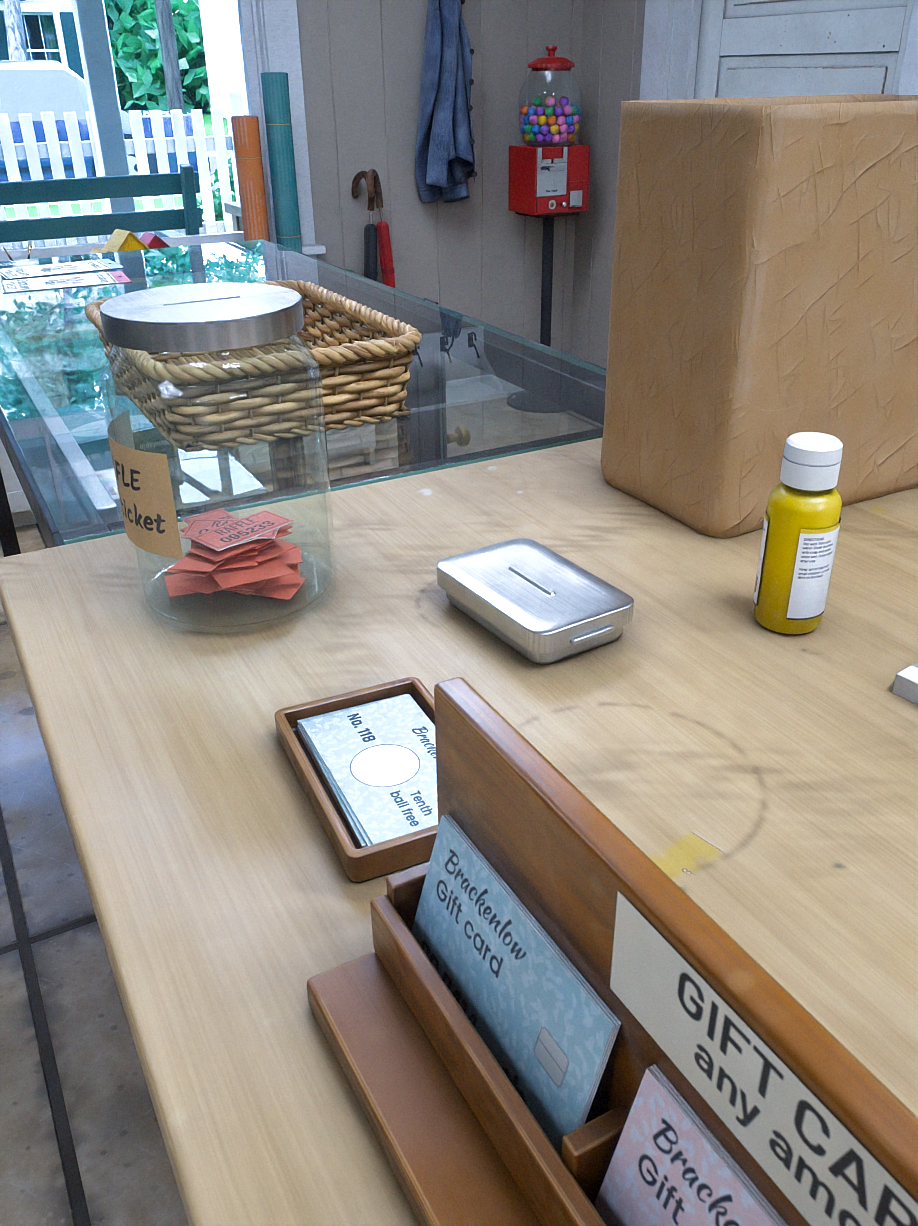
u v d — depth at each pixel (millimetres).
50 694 476
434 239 3741
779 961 329
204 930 344
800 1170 183
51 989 1473
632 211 615
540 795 242
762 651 504
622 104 602
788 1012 185
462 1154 259
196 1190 264
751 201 532
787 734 441
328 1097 287
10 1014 1434
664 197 590
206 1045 303
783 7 3020
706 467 611
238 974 327
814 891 357
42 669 497
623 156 610
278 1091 289
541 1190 236
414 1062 283
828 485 482
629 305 639
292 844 382
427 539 629
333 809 378
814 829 386
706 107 544
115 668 497
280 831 388
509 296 3992
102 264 1554
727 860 371
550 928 254
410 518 659
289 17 3181
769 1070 184
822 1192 179
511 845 263
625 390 664
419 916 308
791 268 559
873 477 666
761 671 487
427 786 395
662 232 598
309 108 3339
